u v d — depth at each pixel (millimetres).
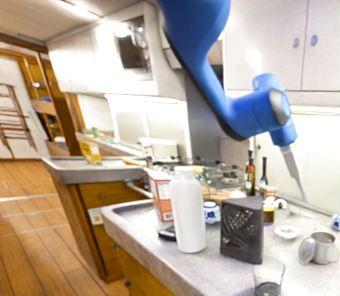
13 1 1570
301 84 865
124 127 2420
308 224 1017
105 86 1928
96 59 1876
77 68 2179
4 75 3835
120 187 1471
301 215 1123
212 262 627
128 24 1451
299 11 785
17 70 3932
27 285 1463
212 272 584
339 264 716
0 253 1720
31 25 2028
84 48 1950
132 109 2190
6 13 1822
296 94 885
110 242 1515
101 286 1547
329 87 802
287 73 881
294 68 858
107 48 1708
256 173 1441
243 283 560
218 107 438
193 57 339
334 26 734
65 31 2052
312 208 1216
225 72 1068
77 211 1324
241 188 1378
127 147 2487
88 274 1640
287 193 1338
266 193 1190
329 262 719
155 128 2037
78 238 1530
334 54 759
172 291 575
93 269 1570
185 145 1833
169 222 830
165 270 559
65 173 1225
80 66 2121
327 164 1103
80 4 1461
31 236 1990
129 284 880
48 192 3004
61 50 2289
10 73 3880
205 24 293
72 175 1247
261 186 1237
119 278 1633
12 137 4097
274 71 912
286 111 489
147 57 1419
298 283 592
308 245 679
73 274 1618
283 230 861
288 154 598
